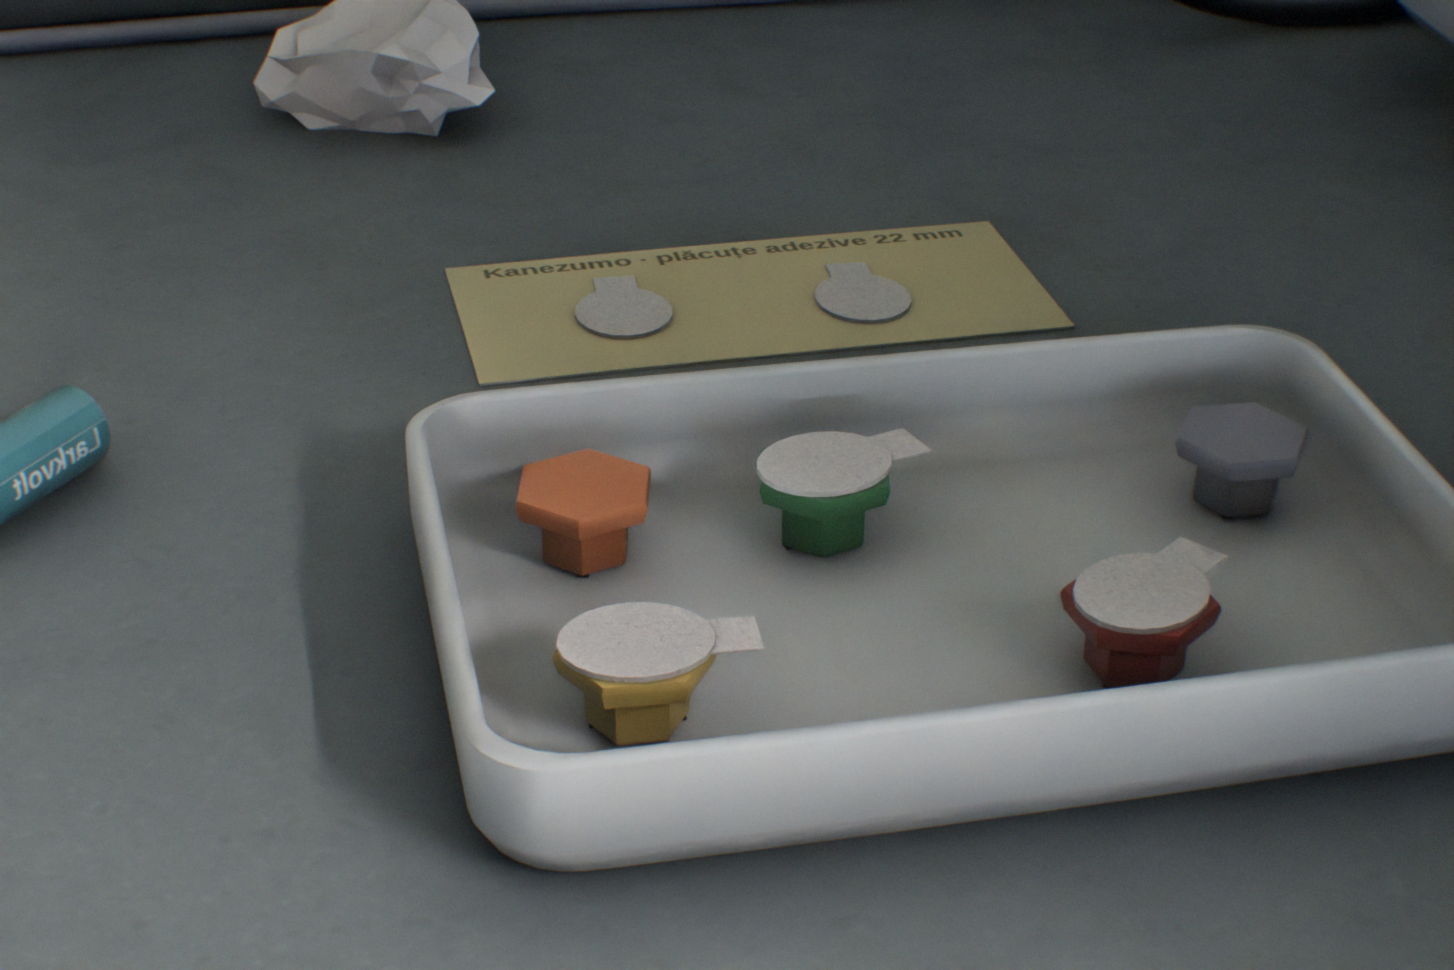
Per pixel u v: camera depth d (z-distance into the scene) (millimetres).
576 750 309
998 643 332
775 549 354
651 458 371
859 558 352
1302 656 329
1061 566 350
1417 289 446
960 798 293
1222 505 361
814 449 353
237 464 383
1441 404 404
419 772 310
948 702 319
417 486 338
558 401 364
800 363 371
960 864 293
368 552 359
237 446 388
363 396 404
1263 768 303
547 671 326
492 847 296
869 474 346
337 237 464
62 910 283
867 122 521
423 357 417
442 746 315
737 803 286
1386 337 427
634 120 521
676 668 302
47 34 564
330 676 329
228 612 344
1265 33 581
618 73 549
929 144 509
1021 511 365
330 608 345
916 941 280
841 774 288
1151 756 297
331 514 369
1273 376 386
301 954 277
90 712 321
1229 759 300
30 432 365
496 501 365
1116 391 384
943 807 294
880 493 345
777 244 460
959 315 432
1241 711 296
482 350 419
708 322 429
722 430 373
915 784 291
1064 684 323
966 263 453
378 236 465
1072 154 505
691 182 489
